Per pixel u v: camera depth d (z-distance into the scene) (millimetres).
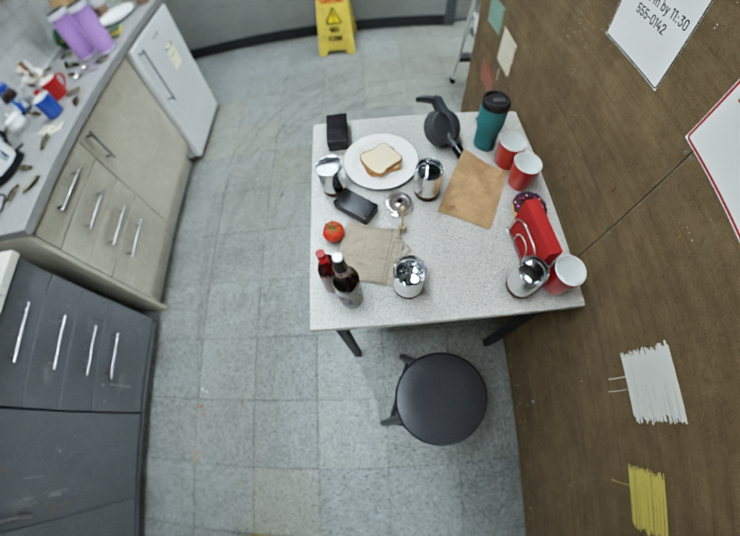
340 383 1425
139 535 1204
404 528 1170
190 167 2015
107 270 1218
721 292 372
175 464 1331
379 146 929
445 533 1147
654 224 508
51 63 1273
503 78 1105
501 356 1404
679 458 436
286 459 1316
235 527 1212
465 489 1208
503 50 1055
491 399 1338
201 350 1536
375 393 1396
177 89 1673
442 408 942
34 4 1117
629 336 595
